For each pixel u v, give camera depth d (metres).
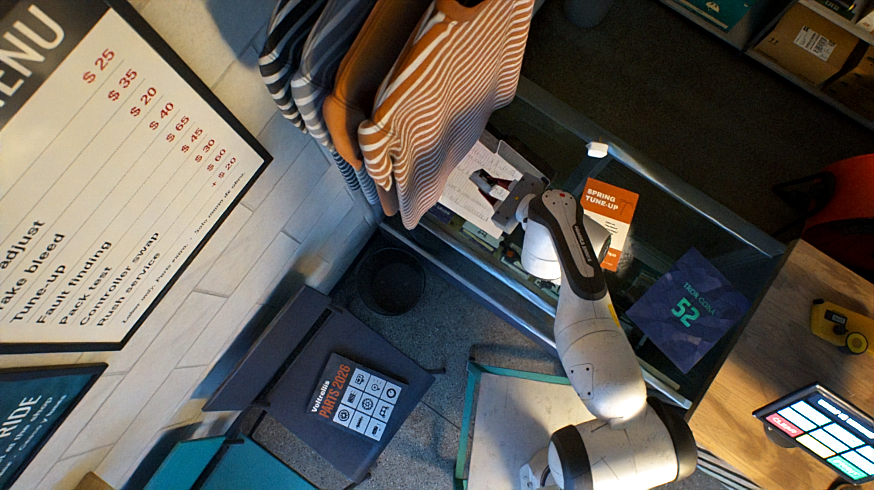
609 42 2.623
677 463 0.834
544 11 2.646
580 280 0.923
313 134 0.817
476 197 1.516
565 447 0.838
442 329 2.396
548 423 1.477
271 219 1.334
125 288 0.956
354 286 2.422
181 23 0.713
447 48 0.694
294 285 1.823
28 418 0.943
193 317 1.286
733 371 1.477
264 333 1.598
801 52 2.374
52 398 0.969
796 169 2.530
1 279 0.703
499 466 1.458
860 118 2.469
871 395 1.471
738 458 1.441
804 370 1.479
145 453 1.562
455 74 0.809
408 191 1.000
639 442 0.833
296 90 0.711
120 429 1.314
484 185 1.267
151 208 0.881
